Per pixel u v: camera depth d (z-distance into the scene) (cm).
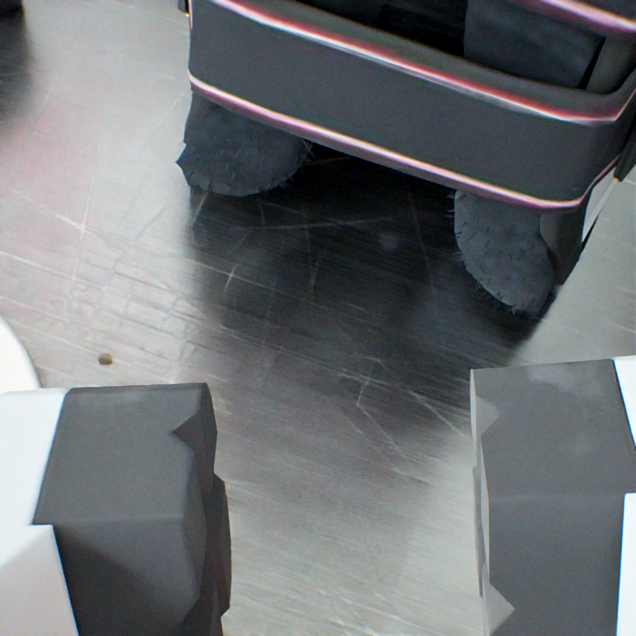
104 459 9.7
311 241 35.0
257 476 33.1
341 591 32.4
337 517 32.9
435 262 35.1
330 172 35.6
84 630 9.7
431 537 33.0
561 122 25.5
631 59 24.6
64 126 35.4
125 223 34.7
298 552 32.6
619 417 9.6
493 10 25.7
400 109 26.8
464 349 34.4
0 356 29.3
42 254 34.3
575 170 26.8
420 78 25.6
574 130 25.6
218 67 27.8
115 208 34.8
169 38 36.4
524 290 32.8
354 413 33.7
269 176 33.1
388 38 25.0
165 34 36.4
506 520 9.1
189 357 33.8
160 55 36.2
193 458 9.6
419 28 37.1
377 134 27.8
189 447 10.1
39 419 10.1
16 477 9.5
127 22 36.5
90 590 9.5
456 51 36.9
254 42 26.4
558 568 9.4
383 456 33.5
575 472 9.2
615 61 24.6
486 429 10.0
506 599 9.5
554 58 26.0
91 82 35.9
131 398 10.2
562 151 26.3
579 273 35.3
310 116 28.0
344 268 34.8
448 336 34.5
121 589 9.5
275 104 28.0
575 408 9.7
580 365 10.1
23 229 34.5
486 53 27.0
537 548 9.3
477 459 10.2
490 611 9.8
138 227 34.7
